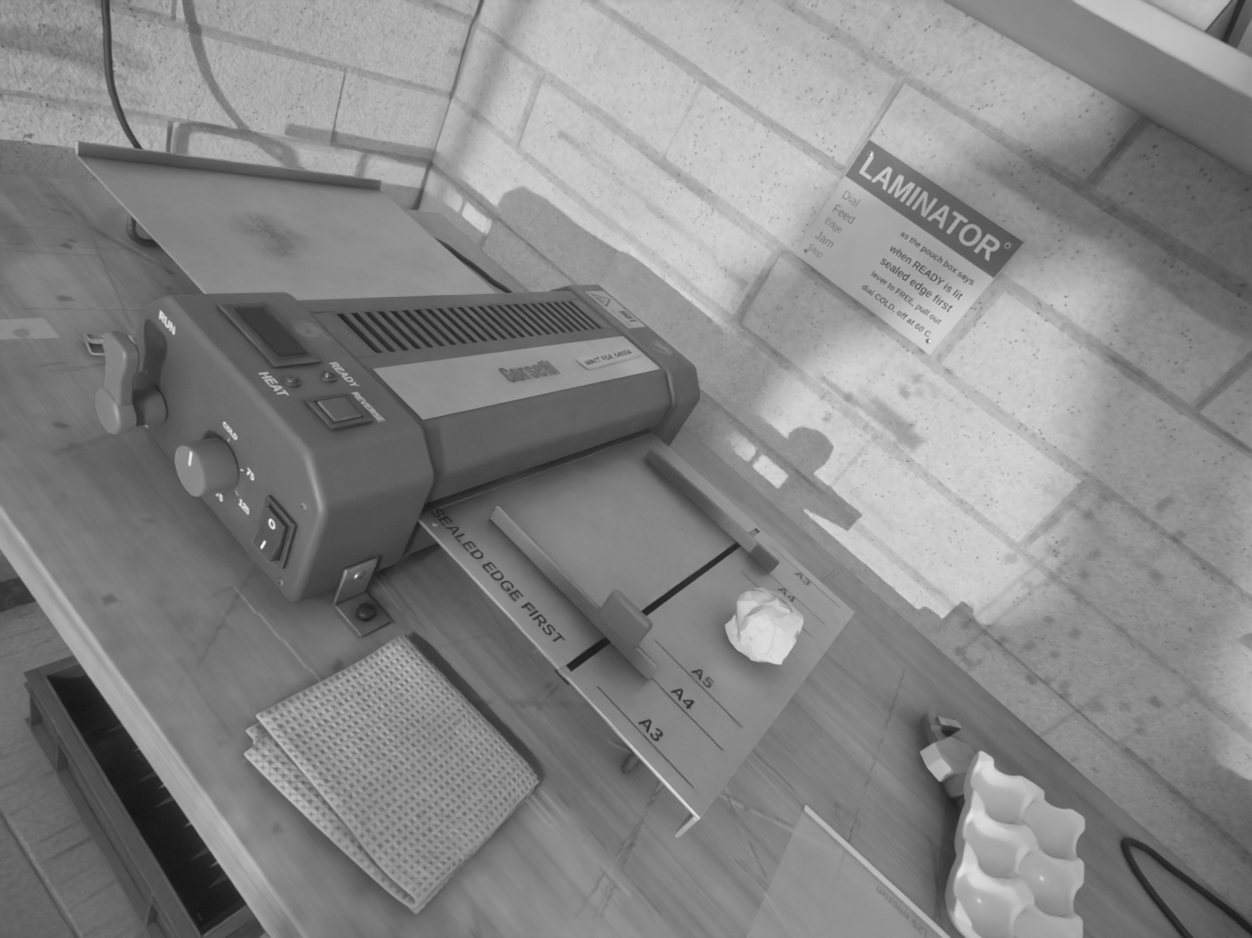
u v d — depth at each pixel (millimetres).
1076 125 695
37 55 709
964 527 852
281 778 390
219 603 458
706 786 458
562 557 554
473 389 545
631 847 470
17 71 707
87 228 670
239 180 749
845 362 878
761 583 661
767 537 728
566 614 511
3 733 878
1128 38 478
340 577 480
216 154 901
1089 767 846
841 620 680
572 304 765
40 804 845
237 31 824
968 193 759
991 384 796
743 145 876
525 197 1073
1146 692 792
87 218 681
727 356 962
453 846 402
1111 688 810
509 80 1034
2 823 986
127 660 406
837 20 784
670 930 441
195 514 498
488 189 1107
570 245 1052
